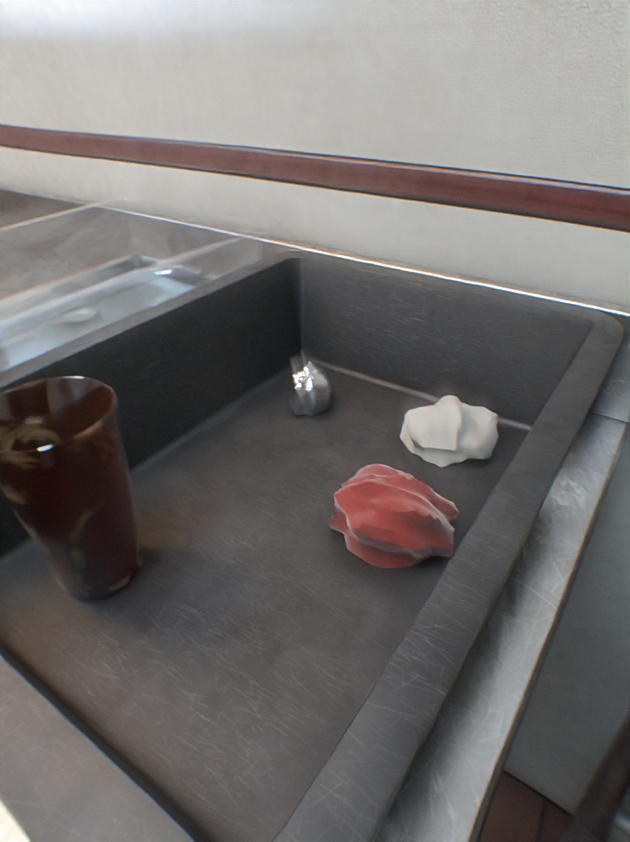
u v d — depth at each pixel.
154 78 0.749
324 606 0.391
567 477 0.513
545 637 0.374
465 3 0.504
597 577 0.731
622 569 0.703
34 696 0.211
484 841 0.989
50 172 0.984
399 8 0.536
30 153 0.990
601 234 0.533
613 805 0.763
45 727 0.201
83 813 0.179
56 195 0.991
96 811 0.179
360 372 0.662
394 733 0.199
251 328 0.618
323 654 0.361
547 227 0.558
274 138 0.689
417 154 0.598
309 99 0.637
